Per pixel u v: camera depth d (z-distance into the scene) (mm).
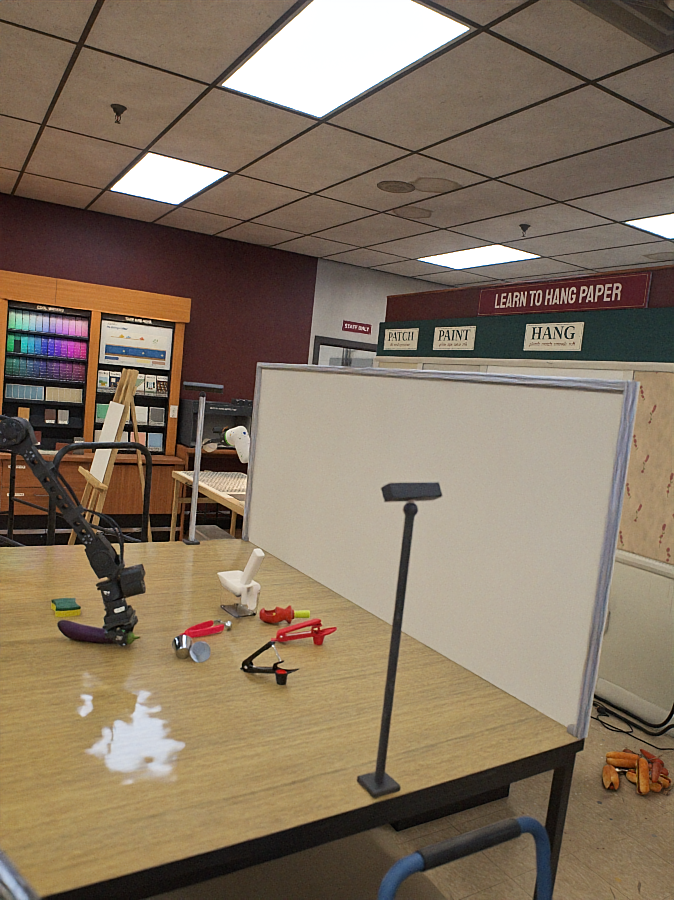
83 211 5979
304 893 1788
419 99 3091
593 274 4028
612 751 3031
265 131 3690
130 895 983
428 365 5221
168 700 1505
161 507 6192
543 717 1602
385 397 2218
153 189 5119
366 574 2279
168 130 3805
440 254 6430
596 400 1524
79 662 1648
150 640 1832
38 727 1332
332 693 1625
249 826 1101
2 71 3184
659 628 3479
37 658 1643
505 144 3524
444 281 7904
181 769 1244
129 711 1437
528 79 2783
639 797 2797
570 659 1561
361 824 1206
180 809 1126
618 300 3864
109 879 951
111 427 4317
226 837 1068
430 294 5387
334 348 10894
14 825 1038
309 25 2540
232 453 6478
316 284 7261
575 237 5269
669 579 3442
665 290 3622
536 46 2514
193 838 1057
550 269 6588
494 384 1799
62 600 1989
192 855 1019
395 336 5603
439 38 2540
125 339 6142
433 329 5183
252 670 1680
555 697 1593
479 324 4741
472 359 4758
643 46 2423
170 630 1918
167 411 6417
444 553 1948
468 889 2171
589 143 3384
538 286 4394
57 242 5907
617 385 1461
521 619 1692
